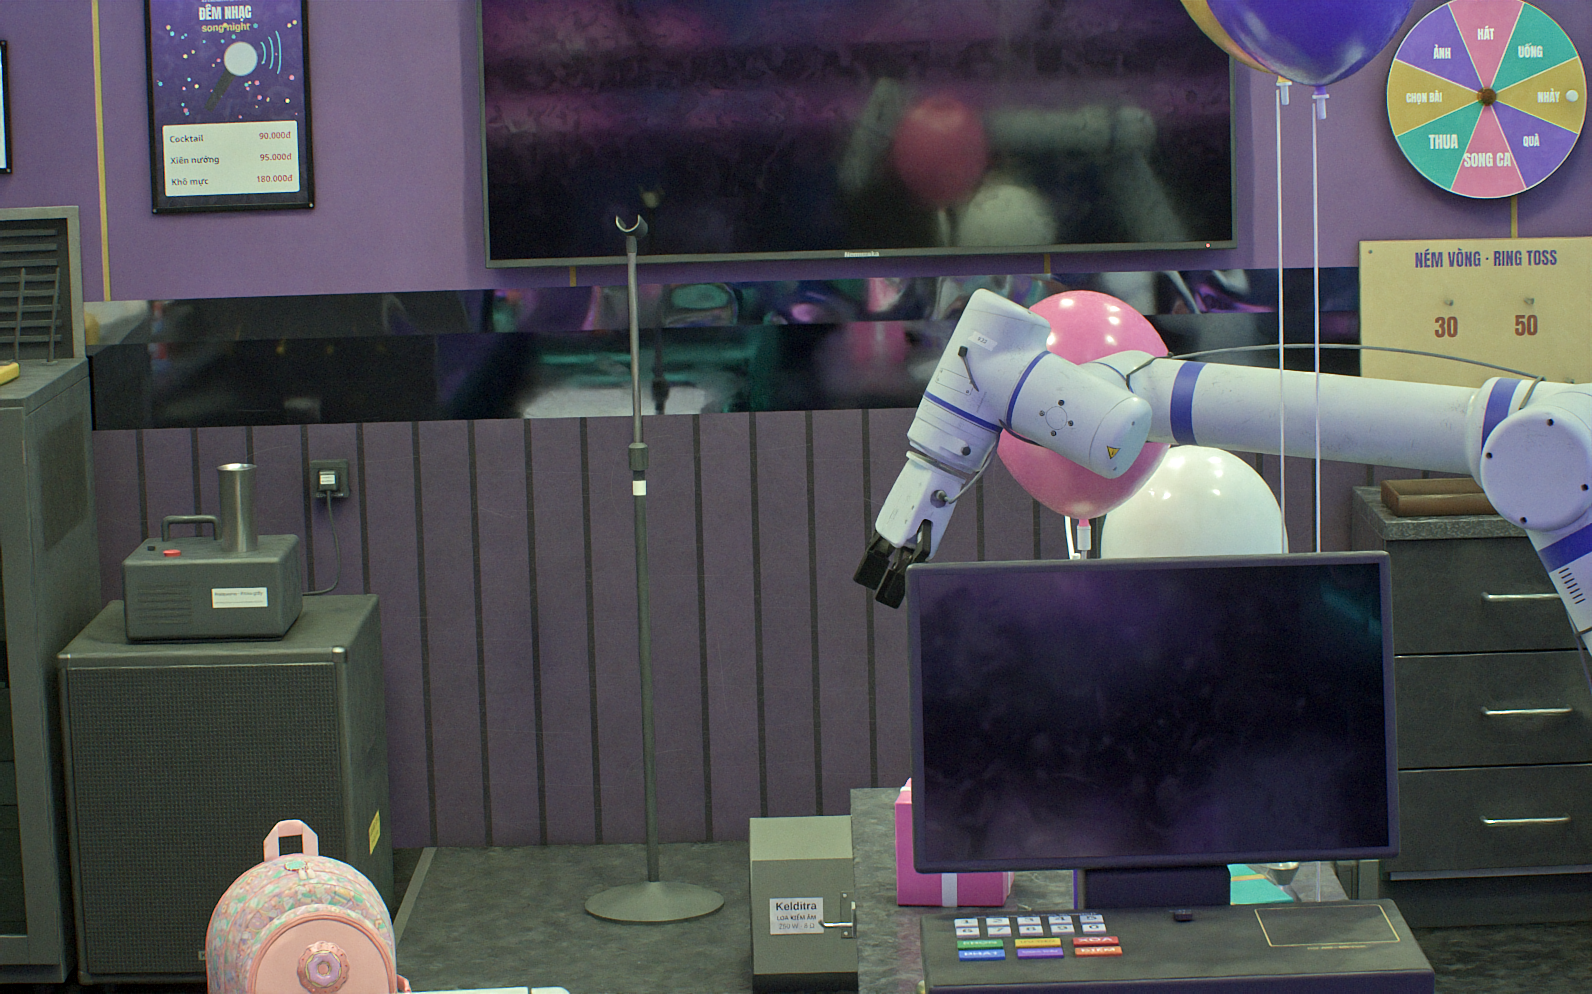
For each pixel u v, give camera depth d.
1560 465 3.869
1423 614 6.781
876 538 4.299
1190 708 3.660
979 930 3.601
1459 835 6.845
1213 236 7.032
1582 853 6.850
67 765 6.647
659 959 6.466
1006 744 3.658
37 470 6.625
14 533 6.547
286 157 7.078
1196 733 3.658
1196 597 3.670
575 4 6.967
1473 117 7.028
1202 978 3.417
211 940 5.981
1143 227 7.030
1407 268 7.099
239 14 7.036
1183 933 3.566
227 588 6.657
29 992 6.743
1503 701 6.806
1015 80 6.988
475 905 6.853
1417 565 6.767
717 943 6.559
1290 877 4.246
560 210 7.026
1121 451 4.149
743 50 6.980
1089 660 3.665
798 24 6.972
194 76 7.054
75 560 6.949
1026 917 3.629
